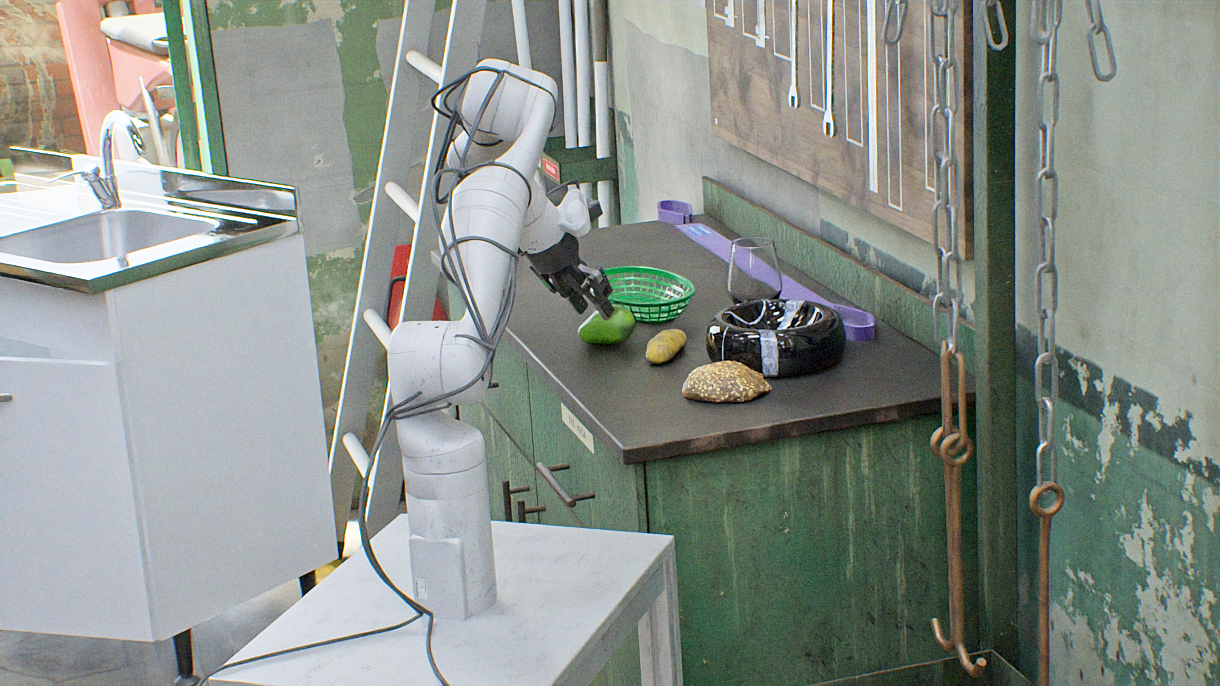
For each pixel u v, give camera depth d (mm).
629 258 3540
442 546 2275
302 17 4508
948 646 2681
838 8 3080
